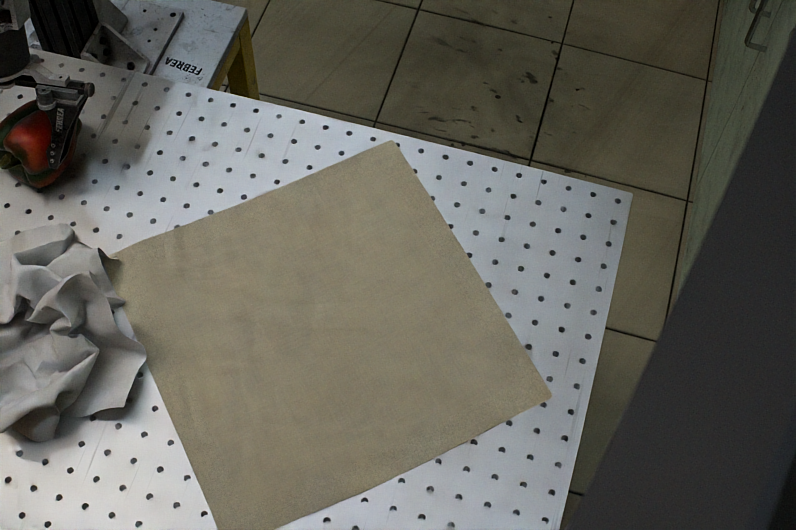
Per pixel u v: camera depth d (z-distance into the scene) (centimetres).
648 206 190.1
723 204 14.2
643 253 185.3
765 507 10.6
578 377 93.1
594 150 195.9
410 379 92.6
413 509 87.1
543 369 93.4
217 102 107.0
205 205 101.0
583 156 195.1
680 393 12.4
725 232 13.8
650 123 199.2
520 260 98.8
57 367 91.1
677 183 192.7
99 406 89.3
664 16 212.8
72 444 89.0
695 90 203.5
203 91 107.7
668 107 201.2
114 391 89.6
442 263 98.3
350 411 91.1
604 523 11.8
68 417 90.2
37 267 90.2
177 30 146.8
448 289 97.0
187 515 86.3
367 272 97.7
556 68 205.3
